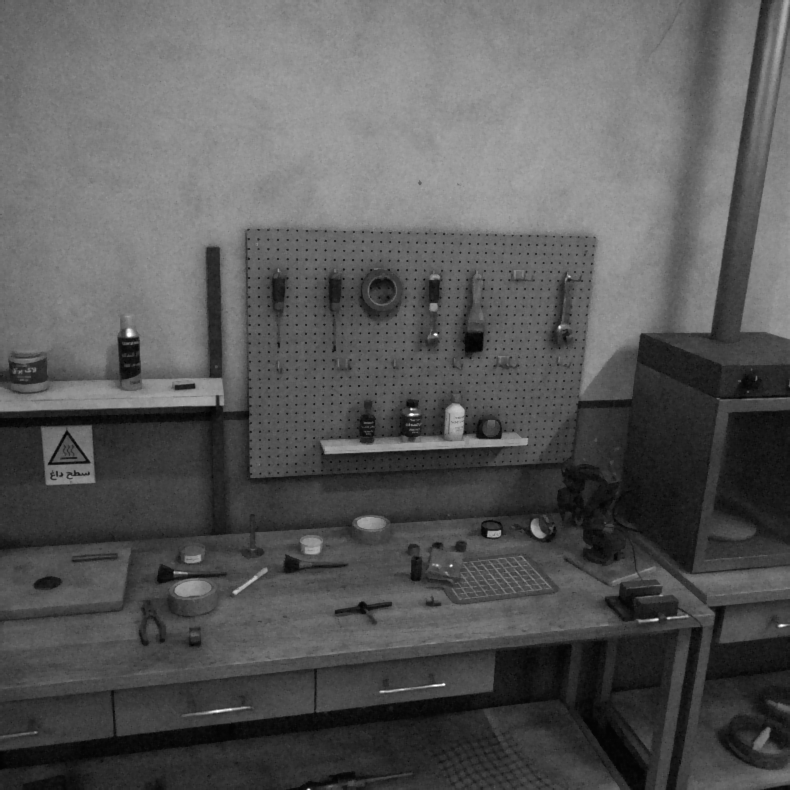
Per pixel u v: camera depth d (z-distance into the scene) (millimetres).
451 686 1861
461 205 2191
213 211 2043
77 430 2113
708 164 2331
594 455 2515
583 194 2265
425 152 2128
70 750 2369
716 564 2163
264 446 2227
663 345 2255
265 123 2014
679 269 2403
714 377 2032
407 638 1803
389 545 2246
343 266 2139
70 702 1645
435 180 2155
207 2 1908
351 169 2095
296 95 2012
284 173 2058
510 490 2478
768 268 2475
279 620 1853
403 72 2058
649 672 2817
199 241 2055
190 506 2247
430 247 2181
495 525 2344
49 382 2027
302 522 2342
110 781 2258
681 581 2155
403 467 2345
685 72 2237
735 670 2911
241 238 2078
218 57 1946
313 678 1766
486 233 2230
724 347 2213
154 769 2309
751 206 2191
